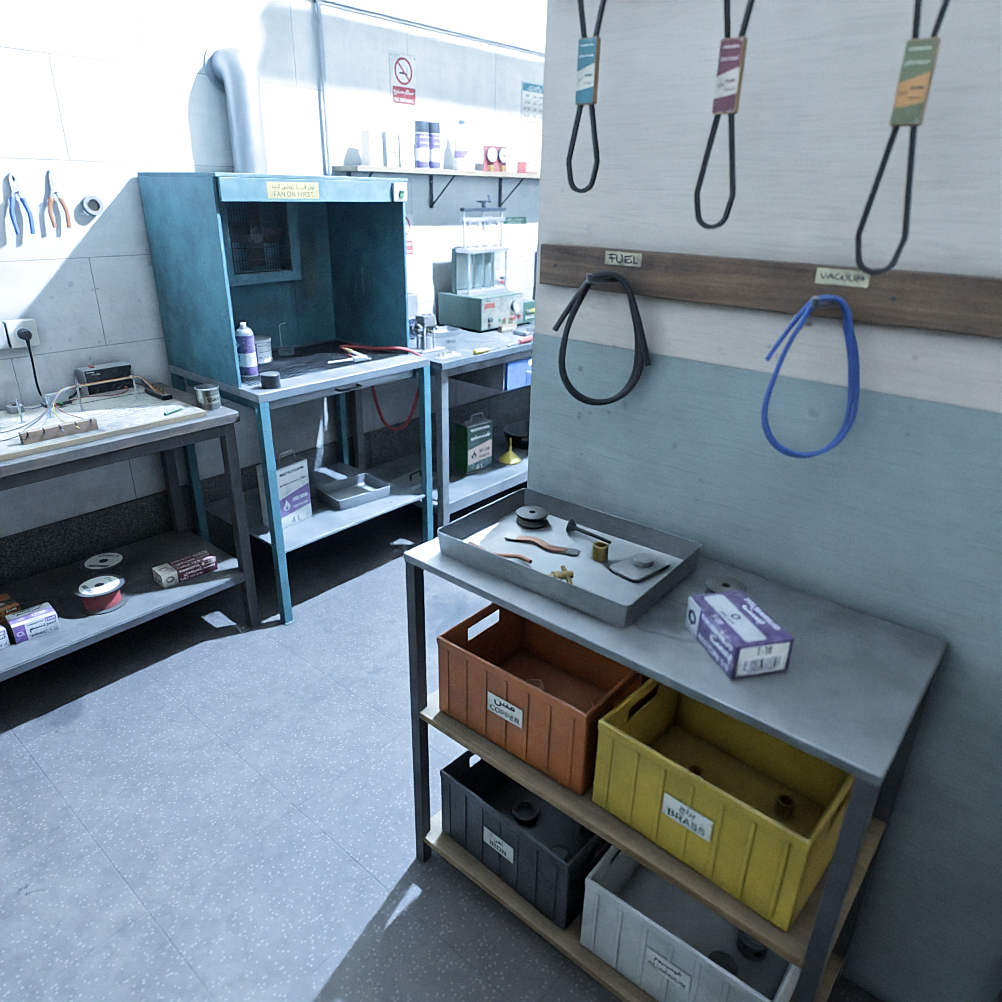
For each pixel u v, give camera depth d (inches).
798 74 43.27
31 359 91.53
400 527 138.15
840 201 43.77
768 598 51.45
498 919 64.34
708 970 50.07
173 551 107.52
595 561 55.97
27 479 77.35
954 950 53.01
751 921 44.92
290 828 73.01
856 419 46.73
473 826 64.56
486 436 141.35
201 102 101.23
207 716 88.11
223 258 89.26
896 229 42.28
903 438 45.23
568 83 53.22
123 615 91.39
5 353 91.43
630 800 50.27
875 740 38.21
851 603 50.51
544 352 61.81
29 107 86.43
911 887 53.80
